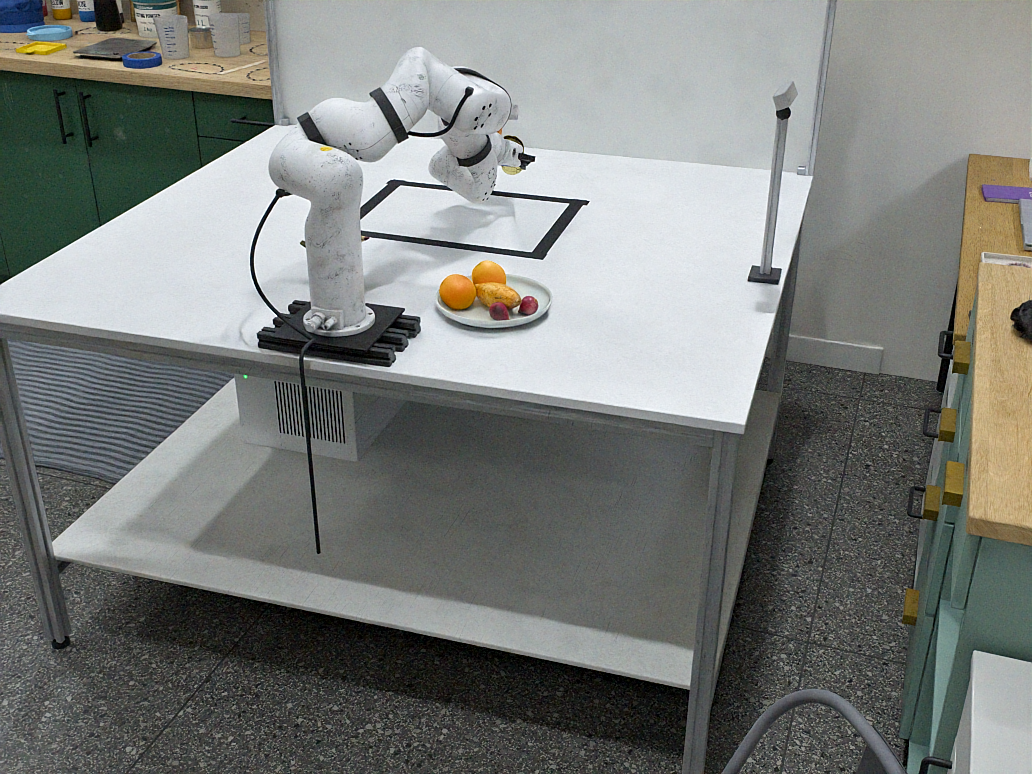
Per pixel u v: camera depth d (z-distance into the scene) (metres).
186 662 2.622
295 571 2.529
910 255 3.630
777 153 2.281
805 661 2.633
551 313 2.253
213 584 2.489
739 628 2.729
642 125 3.053
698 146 3.036
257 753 2.388
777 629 2.727
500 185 2.898
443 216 2.708
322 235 2.004
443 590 2.474
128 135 3.680
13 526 3.070
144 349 2.202
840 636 2.707
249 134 3.533
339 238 2.009
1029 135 3.367
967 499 1.612
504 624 2.380
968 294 2.554
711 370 2.052
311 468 2.119
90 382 3.742
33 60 3.625
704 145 3.030
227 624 2.734
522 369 2.052
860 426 3.536
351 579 2.506
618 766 2.362
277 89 3.285
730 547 2.611
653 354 2.104
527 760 2.374
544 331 2.184
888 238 3.629
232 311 2.254
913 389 3.739
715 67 2.934
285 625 2.731
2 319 2.244
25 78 3.712
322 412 2.872
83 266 2.440
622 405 1.942
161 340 2.157
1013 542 1.542
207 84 3.458
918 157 3.493
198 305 2.277
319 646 2.668
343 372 2.072
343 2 3.136
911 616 2.378
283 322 2.150
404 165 3.030
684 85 2.976
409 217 2.702
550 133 3.134
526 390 1.986
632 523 2.689
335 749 2.398
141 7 3.858
